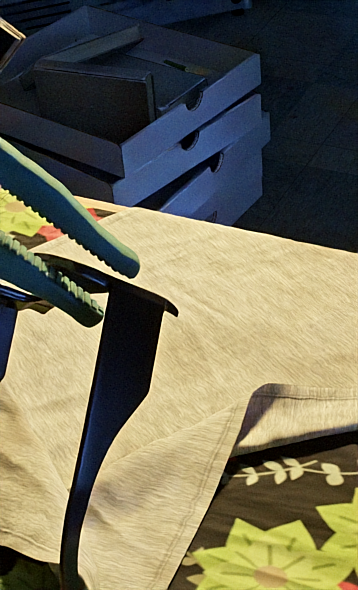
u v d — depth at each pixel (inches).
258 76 85.25
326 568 26.61
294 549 27.08
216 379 31.50
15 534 27.25
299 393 30.64
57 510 27.27
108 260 18.98
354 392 30.54
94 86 78.53
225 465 29.20
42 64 79.31
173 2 112.07
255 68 84.65
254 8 116.45
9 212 38.24
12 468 29.02
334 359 31.78
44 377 32.03
